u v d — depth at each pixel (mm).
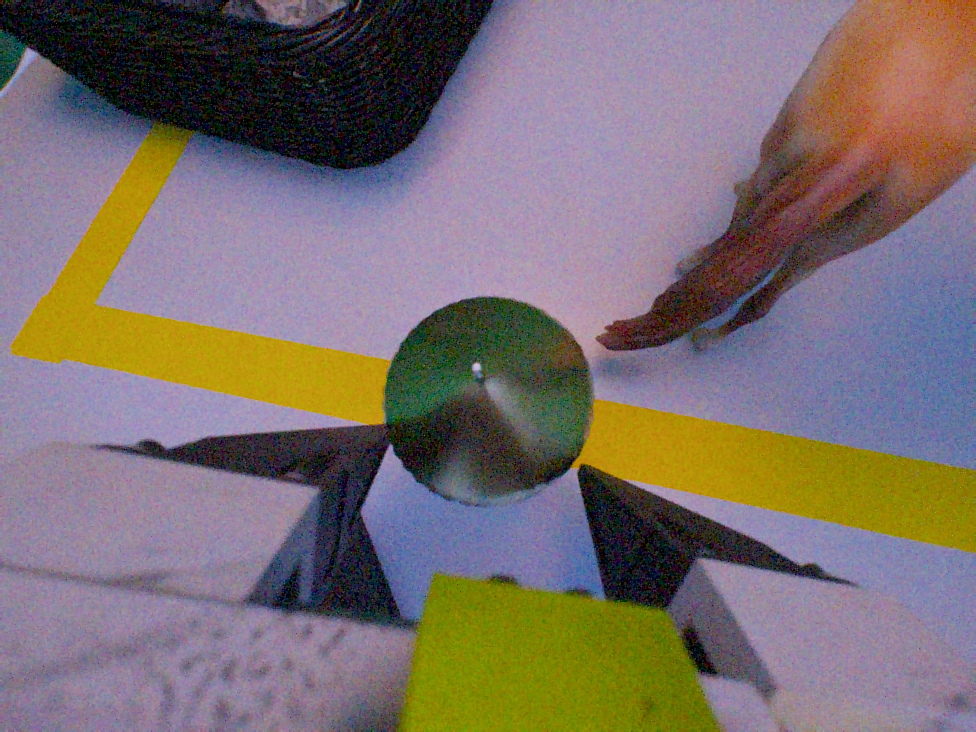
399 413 104
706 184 223
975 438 169
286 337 209
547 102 253
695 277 117
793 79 245
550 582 162
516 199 229
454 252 220
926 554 156
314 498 58
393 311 210
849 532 161
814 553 159
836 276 199
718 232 212
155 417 199
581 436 101
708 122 238
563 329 111
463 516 173
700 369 188
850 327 189
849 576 156
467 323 108
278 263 226
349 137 218
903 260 199
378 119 211
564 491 174
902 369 181
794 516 164
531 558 166
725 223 214
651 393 186
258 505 54
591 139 240
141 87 238
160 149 263
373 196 237
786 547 161
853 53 92
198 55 186
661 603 73
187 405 200
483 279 213
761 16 265
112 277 231
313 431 97
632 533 88
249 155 256
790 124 103
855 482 167
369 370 199
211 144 262
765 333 191
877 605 66
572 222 221
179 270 229
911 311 190
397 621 58
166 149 263
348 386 197
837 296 195
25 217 252
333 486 68
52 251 240
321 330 209
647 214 219
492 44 275
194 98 222
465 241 222
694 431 178
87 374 210
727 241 108
